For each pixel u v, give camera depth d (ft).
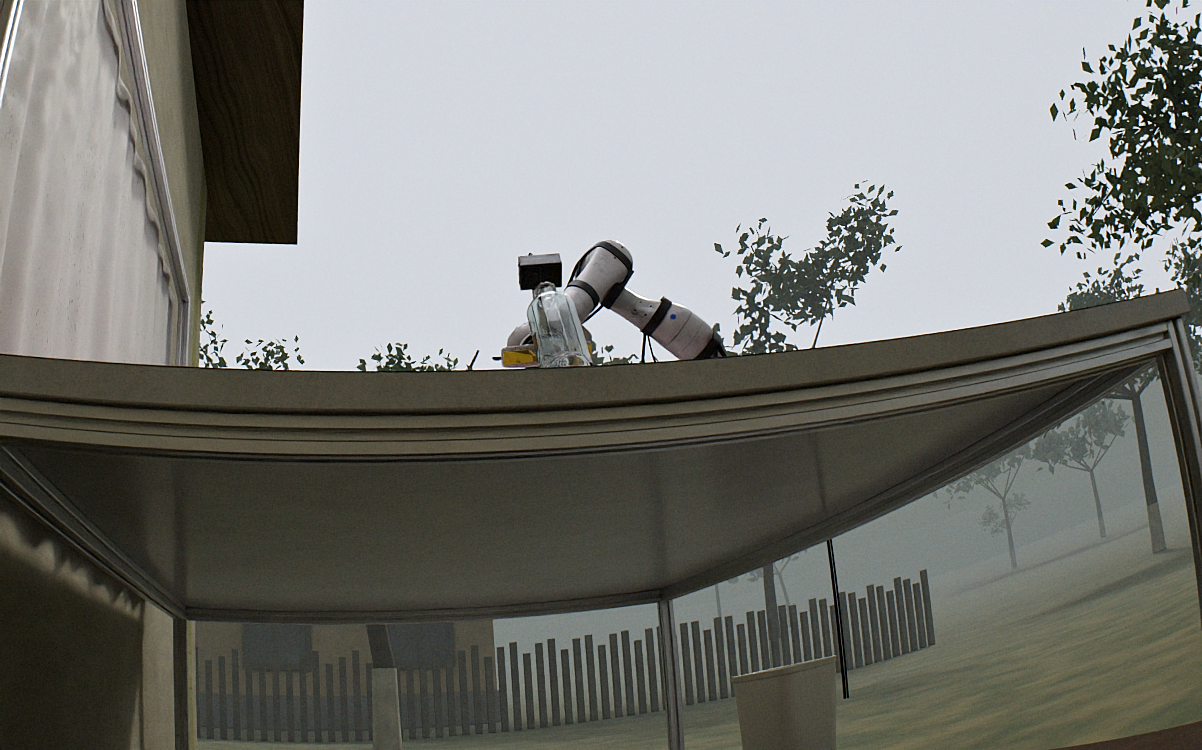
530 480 3.230
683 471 3.347
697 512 4.190
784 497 4.181
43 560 4.172
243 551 4.421
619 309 6.402
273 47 13.245
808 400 2.569
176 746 6.429
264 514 3.589
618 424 2.523
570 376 2.537
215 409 2.409
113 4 6.531
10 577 3.593
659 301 6.427
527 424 2.481
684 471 3.349
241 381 2.444
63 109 4.502
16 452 2.795
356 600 6.524
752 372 2.576
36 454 2.870
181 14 10.644
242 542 4.182
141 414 2.389
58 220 4.286
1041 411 3.446
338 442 2.407
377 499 3.372
